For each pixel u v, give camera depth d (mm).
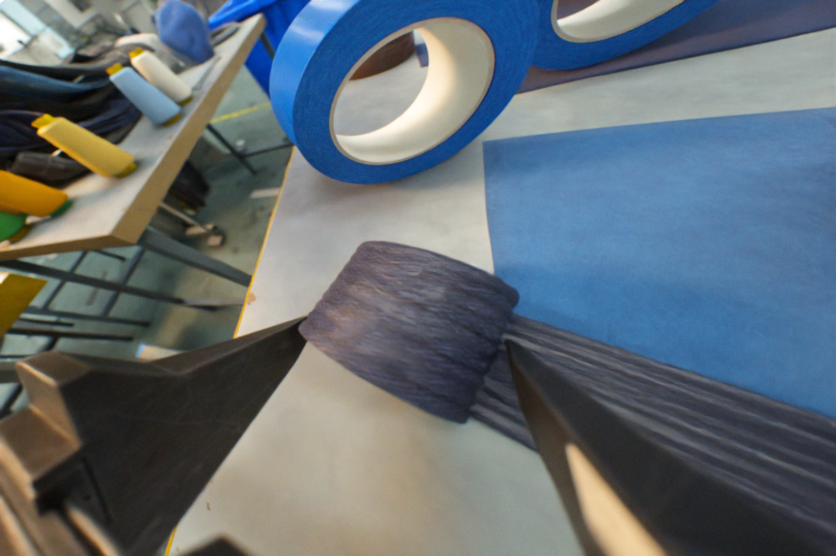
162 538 62
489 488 82
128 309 1253
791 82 121
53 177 439
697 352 82
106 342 1172
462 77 138
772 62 130
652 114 137
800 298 81
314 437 107
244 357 84
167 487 64
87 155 336
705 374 79
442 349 69
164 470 63
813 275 83
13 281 303
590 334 94
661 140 126
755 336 80
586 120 150
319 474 99
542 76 183
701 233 100
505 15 102
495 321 75
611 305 97
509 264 118
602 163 130
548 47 160
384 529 85
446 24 101
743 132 115
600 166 130
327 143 135
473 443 89
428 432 95
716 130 120
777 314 81
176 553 100
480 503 81
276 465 106
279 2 918
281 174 1470
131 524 57
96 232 301
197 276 1214
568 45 160
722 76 135
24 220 387
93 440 54
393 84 255
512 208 133
